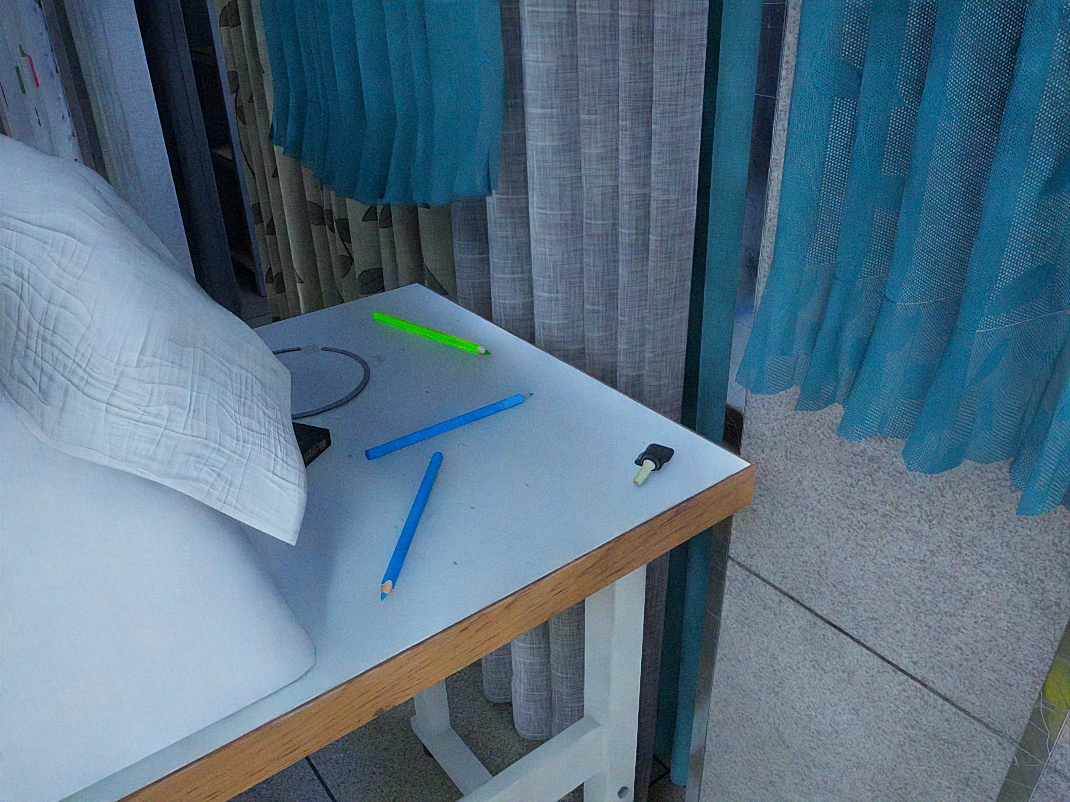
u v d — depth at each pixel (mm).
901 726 683
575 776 814
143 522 420
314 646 514
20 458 377
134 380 362
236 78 1474
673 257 788
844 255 439
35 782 411
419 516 622
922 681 651
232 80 1474
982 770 630
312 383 826
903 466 604
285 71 1015
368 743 1350
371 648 514
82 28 2344
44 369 333
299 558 591
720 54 758
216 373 408
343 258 1322
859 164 415
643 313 839
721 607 825
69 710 413
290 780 1291
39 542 388
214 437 404
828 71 414
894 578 642
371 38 821
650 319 815
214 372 407
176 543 434
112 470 407
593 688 799
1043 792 591
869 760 726
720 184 803
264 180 1504
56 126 2331
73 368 344
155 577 428
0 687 390
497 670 1351
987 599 581
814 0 397
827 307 453
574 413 762
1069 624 534
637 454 699
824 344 459
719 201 811
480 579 567
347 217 1288
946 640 620
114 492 409
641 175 769
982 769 629
